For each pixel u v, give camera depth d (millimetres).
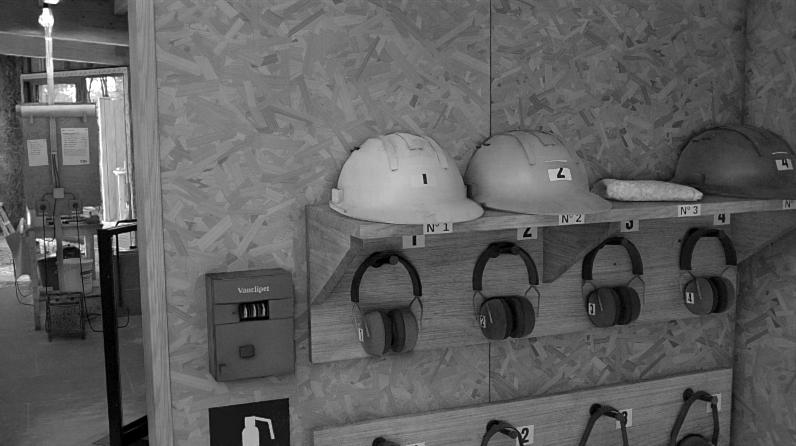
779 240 1950
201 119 1589
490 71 1786
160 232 1582
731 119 2015
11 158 12974
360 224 1405
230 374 1587
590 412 1936
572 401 1919
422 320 1766
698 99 1975
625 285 1933
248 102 1616
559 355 1921
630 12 1885
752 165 1736
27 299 8699
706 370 2059
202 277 1623
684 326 2036
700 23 1954
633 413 1982
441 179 1481
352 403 1759
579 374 1946
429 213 1428
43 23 7451
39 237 7436
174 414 1634
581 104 1867
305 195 1675
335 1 1652
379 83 1702
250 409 1679
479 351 1849
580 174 1587
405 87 1722
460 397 1845
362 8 1672
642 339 1997
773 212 1898
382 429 1763
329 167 1685
